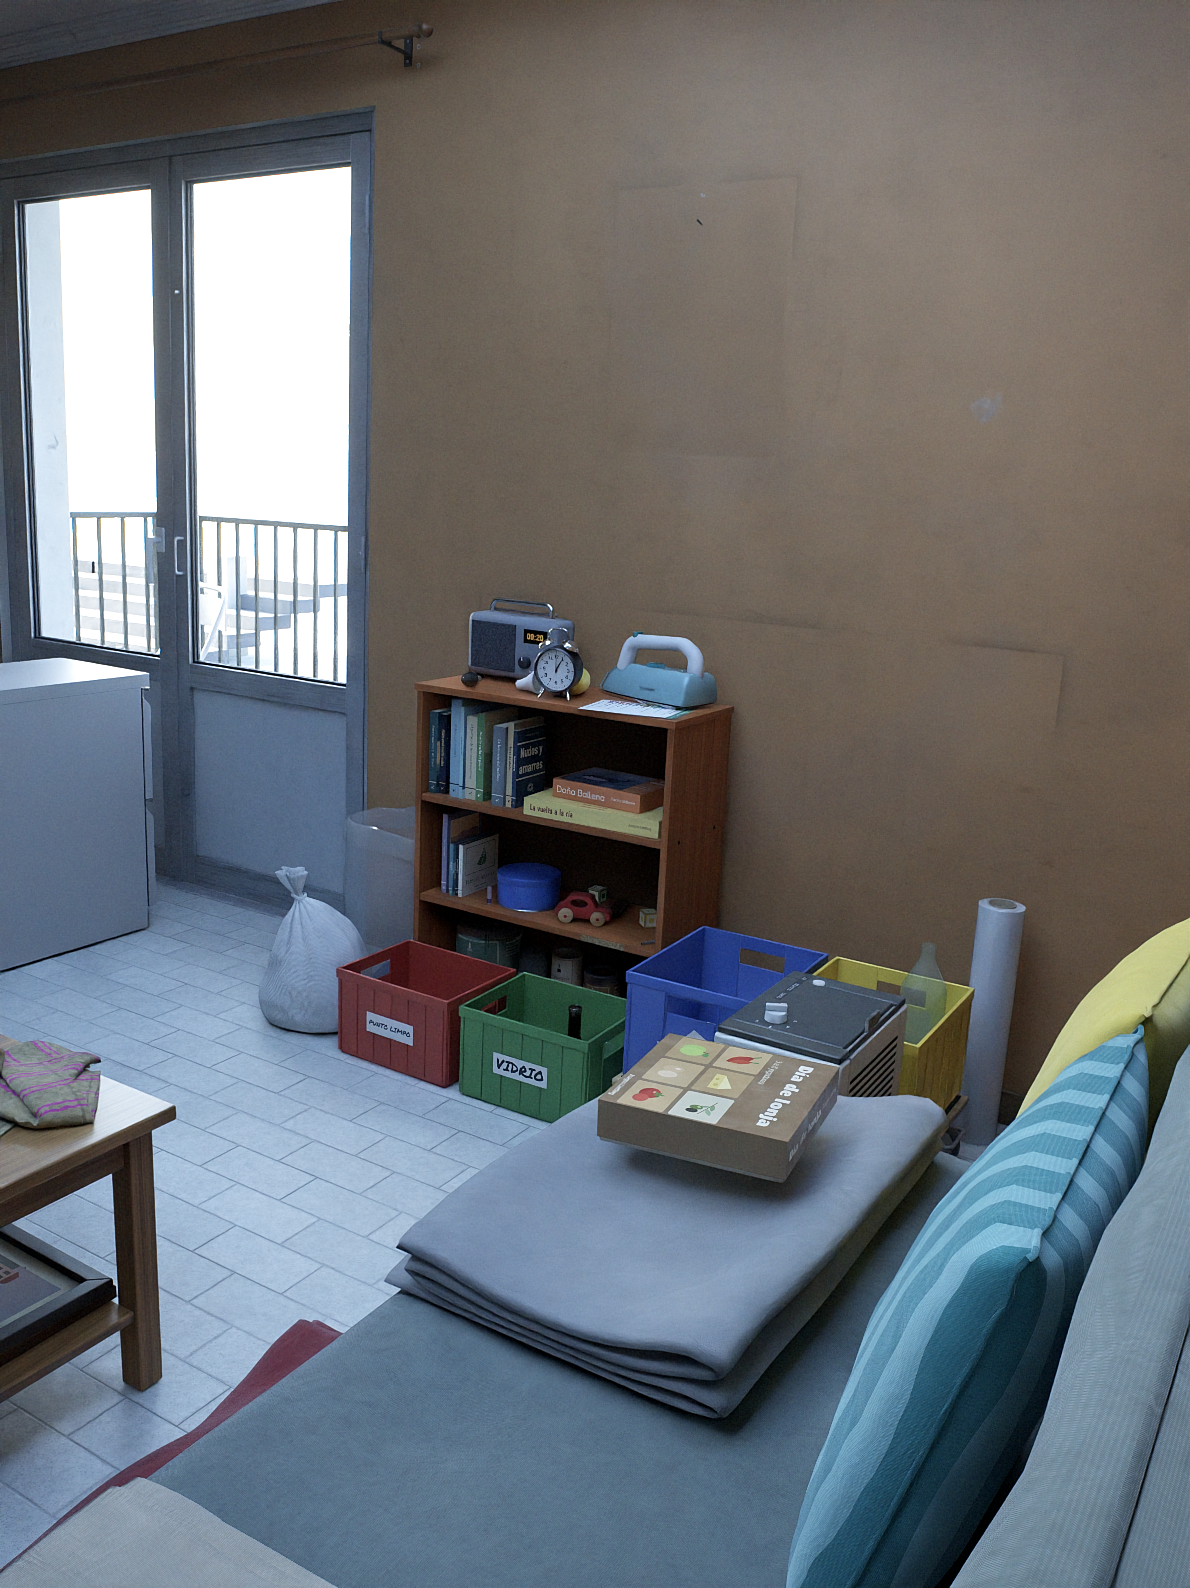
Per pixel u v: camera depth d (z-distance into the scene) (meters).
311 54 3.111
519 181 2.974
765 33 2.624
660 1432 1.201
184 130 3.470
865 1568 0.873
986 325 2.503
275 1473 1.125
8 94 3.803
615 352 2.923
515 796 2.941
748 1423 1.219
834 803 2.836
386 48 3.097
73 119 3.680
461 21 2.980
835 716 2.801
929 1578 0.886
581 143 2.877
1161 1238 0.678
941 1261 0.855
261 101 3.319
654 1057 1.639
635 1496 1.126
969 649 2.628
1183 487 2.374
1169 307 2.334
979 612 2.605
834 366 2.671
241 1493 1.099
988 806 2.662
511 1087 2.693
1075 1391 0.571
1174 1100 0.883
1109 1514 0.485
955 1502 0.847
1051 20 2.350
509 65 2.936
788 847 2.911
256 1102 2.690
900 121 2.519
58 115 3.708
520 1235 1.389
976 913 2.714
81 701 3.347
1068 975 2.636
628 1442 1.188
